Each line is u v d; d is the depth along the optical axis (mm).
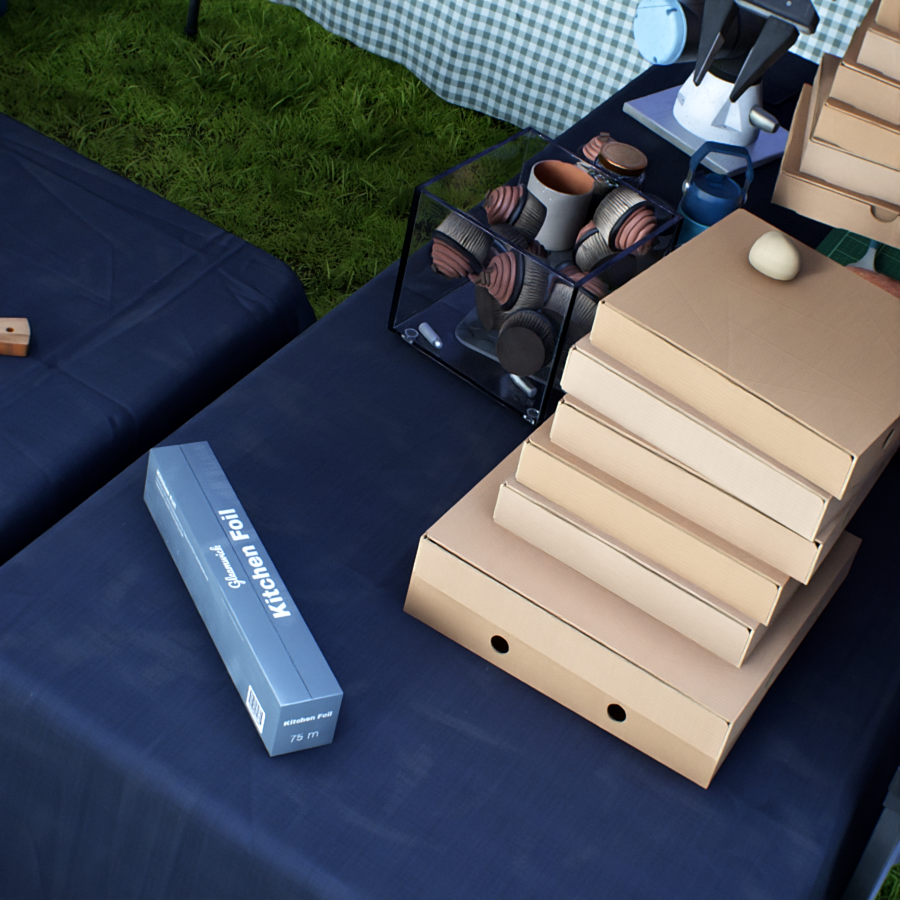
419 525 1811
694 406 1580
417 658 1668
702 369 1561
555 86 3670
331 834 1489
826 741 1703
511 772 1586
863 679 1783
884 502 2019
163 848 1510
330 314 2060
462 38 3707
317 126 3929
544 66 3657
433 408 1964
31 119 3693
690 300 1629
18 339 1867
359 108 3999
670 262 1671
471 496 1711
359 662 1647
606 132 2546
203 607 1636
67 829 1564
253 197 3652
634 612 1638
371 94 4081
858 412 1551
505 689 1663
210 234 2126
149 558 1689
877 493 2029
